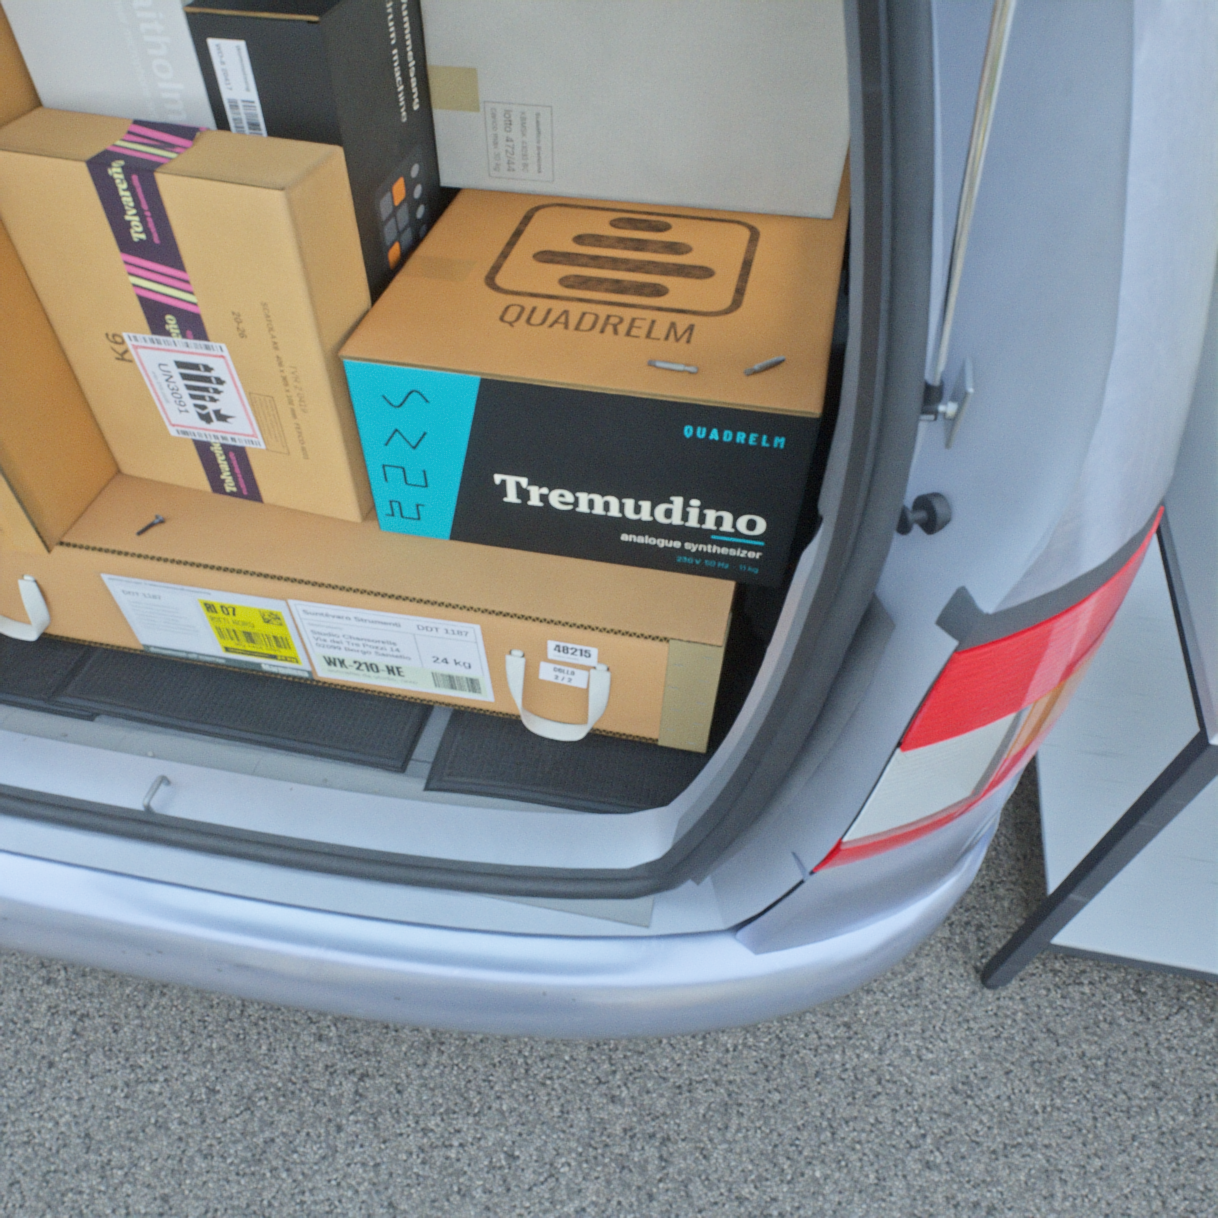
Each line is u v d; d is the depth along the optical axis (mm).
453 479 1033
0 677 1243
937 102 665
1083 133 603
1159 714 1681
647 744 1183
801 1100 1470
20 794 1111
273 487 1126
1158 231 622
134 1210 1365
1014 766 899
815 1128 1444
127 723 1202
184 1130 1434
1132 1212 1375
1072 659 810
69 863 1091
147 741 1173
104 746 1167
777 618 1318
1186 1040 1534
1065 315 650
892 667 761
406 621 1087
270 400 1021
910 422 644
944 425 730
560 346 948
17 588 1205
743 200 1136
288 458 1081
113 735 1179
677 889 1059
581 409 929
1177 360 687
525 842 1081
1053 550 683
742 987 1021
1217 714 976
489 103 1103
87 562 1131
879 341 628
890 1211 1373
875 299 624
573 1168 1406
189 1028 1532
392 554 1096
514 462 997
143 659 1260
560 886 1037
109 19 884
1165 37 577
